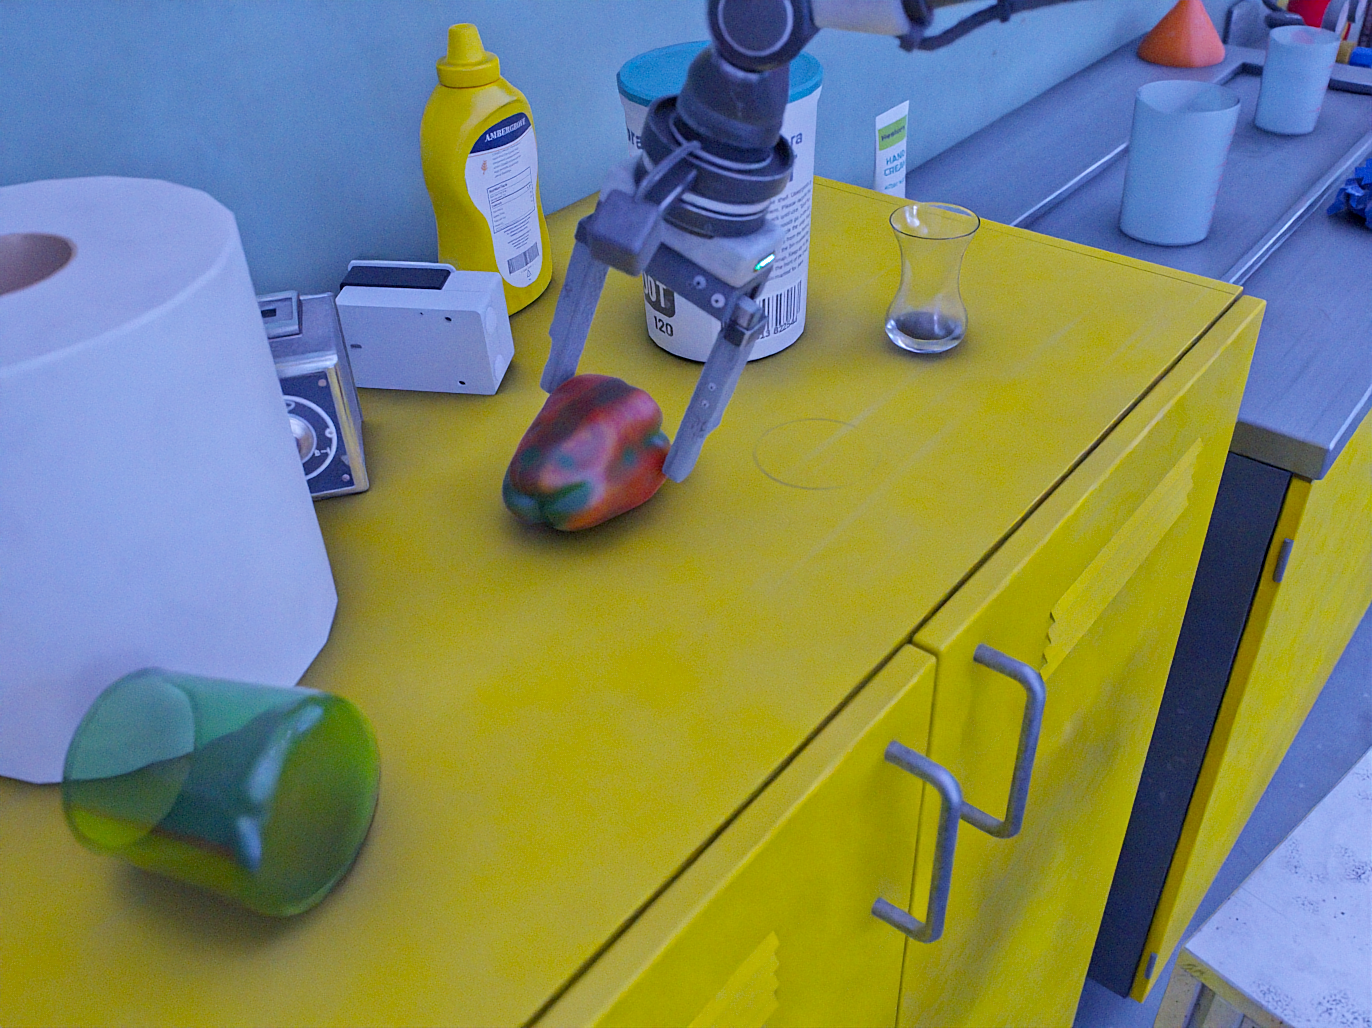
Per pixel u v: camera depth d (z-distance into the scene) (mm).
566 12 944
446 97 781
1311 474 977
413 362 772
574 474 620
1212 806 1250
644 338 831
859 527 654
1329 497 1094
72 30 668
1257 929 641
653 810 507
